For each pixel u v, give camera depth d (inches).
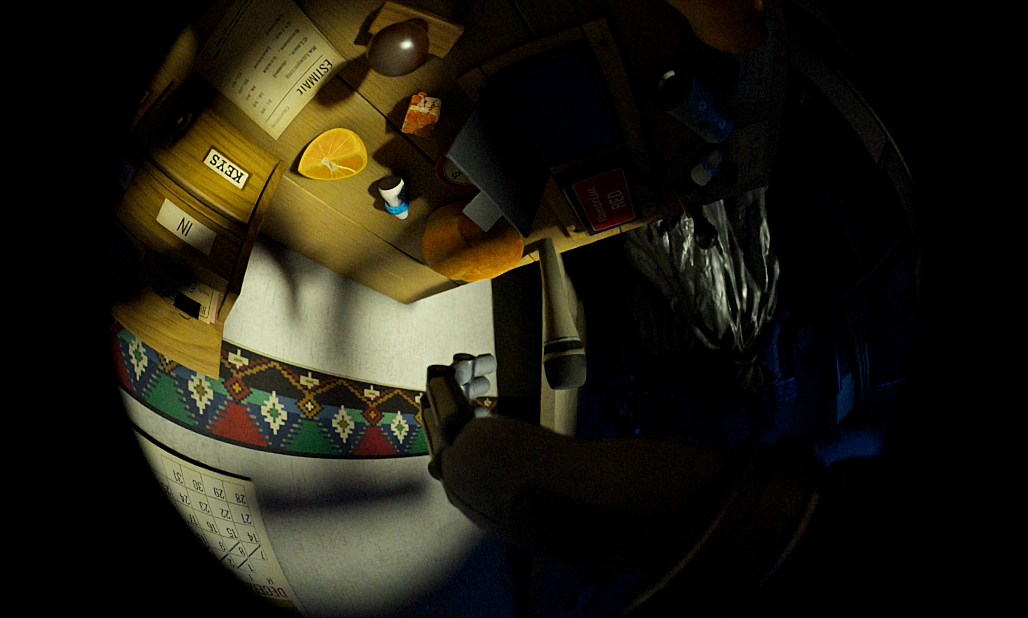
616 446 2.30
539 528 2.03
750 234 17.01
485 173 7.28
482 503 2.49
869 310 30.77
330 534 7.84
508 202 8.30
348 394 14.00
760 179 10.91
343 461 11.58
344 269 15.39
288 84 5.22
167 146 2.22
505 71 6.76
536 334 43.09
